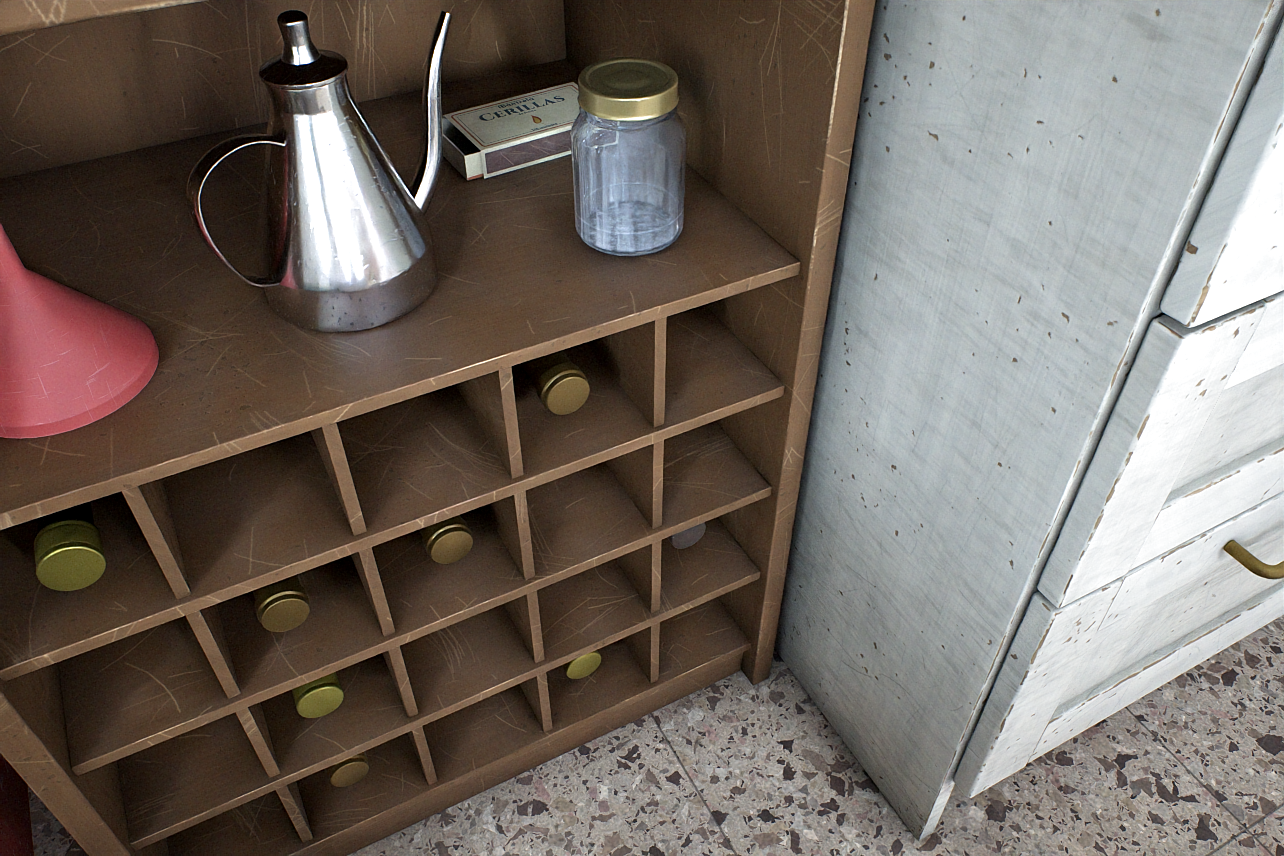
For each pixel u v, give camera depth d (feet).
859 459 2.411
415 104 2.640
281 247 1.834
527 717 2.848
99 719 2.075
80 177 2.357
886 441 2.283
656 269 2.079
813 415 2.540
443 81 2.728
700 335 2.473
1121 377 1.639
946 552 2.212
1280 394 1.914
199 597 1.883
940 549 2.229
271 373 1.831
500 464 2.143
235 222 2.211
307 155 1.747
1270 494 2.175
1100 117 1.492
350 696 2.507
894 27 1.823
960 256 1.864
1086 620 2.092
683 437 2.702
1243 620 2.737
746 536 2.815
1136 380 1.616
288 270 1.846
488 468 2.134
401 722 2.454
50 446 1.690
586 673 2.858
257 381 1.815
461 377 1.855
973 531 2.100
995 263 1.788
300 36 1.676
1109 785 2.908
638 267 2.085
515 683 2.562
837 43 1.766
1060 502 1.838
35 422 1.689
